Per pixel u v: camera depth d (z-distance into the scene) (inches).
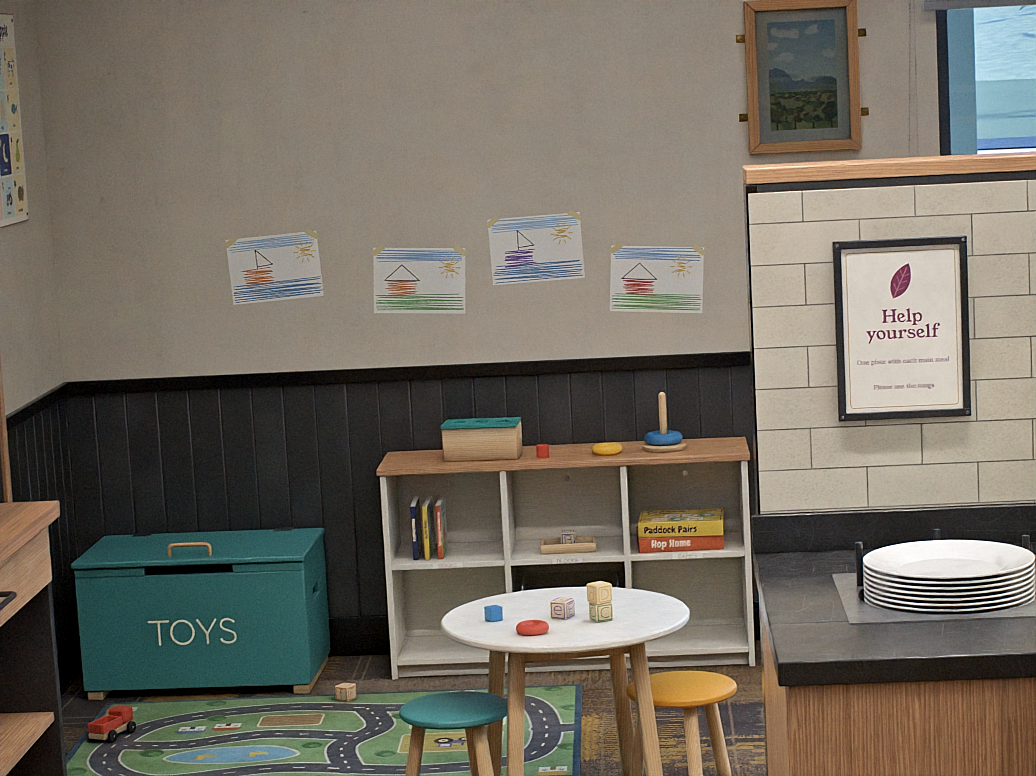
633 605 228.67
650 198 282.35
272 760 248.81
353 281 285.68
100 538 291.94
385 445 288.36
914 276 167.64
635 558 276.05
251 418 288.79
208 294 286.85
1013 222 167.18
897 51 278.34
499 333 285.64
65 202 286.18
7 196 266.29
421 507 288.33
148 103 283.93
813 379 169.53
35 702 204.25
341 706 268.41
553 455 278.84
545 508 287.53
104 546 283.34
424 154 283.04
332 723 261.66
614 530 287.46
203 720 265.57
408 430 287.95
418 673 280.61
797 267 168.45
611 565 288.10
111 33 282.96
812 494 170.72
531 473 287.00
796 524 170.46
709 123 280.71
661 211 282.50
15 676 204.01
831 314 168.79
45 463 279.32
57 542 283.04
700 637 282.34
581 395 286.24
